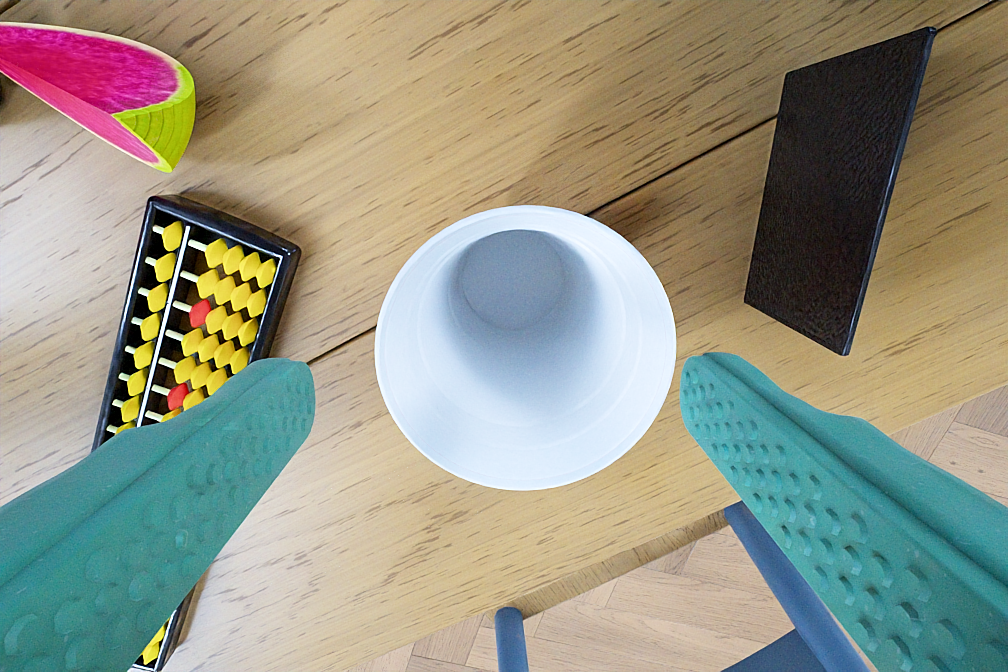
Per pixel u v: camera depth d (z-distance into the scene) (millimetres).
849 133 175
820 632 482
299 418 103
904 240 240
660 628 1297
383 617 303
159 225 221
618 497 281
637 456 273
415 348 159
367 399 259
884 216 160
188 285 234
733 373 96
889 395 265
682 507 284
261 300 226
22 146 218
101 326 243
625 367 160
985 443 1148
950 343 257
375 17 206
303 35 207
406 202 229
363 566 291
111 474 61
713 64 214
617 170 227
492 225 135
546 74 214
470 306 242
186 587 66
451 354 191
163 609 62
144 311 237
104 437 247
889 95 158
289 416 100
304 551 287
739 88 217
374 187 227
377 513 280
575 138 222
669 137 223
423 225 232
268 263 221
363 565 291
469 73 213
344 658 313
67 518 53
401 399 145
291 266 227
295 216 230
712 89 217
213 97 213
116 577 54
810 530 67
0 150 218
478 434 162
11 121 214
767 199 227
